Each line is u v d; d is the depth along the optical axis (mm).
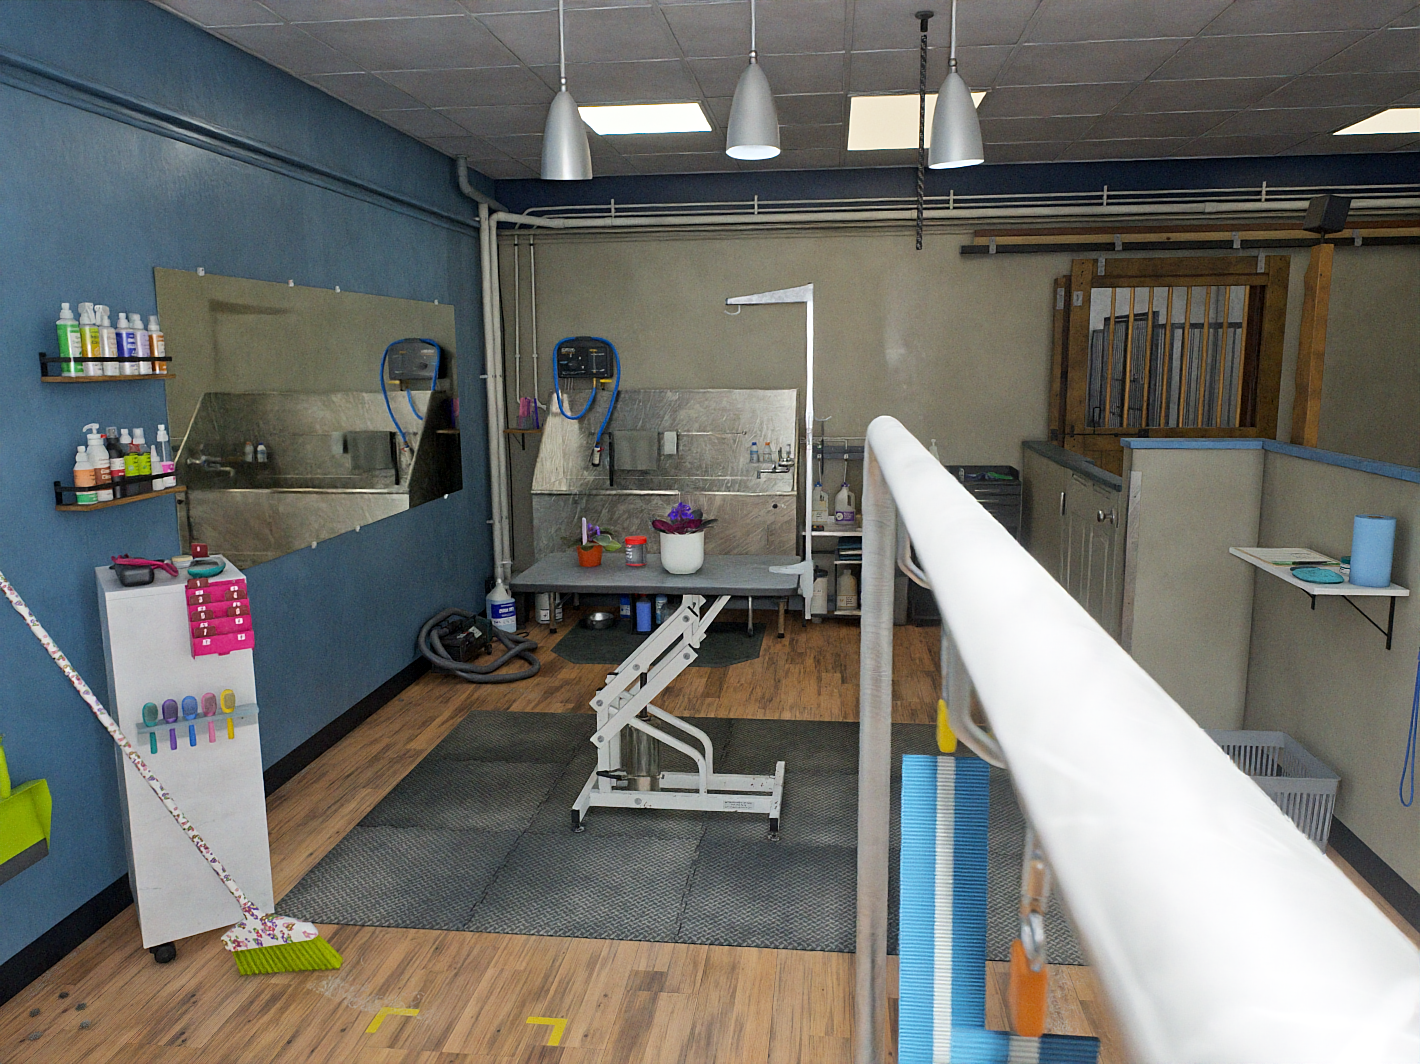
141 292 3184
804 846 3460
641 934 2944
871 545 816
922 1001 561
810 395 3469
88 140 2951
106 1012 2631
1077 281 6104
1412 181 5888
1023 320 6253
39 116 2768
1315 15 3464
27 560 2742
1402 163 5879
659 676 3559
